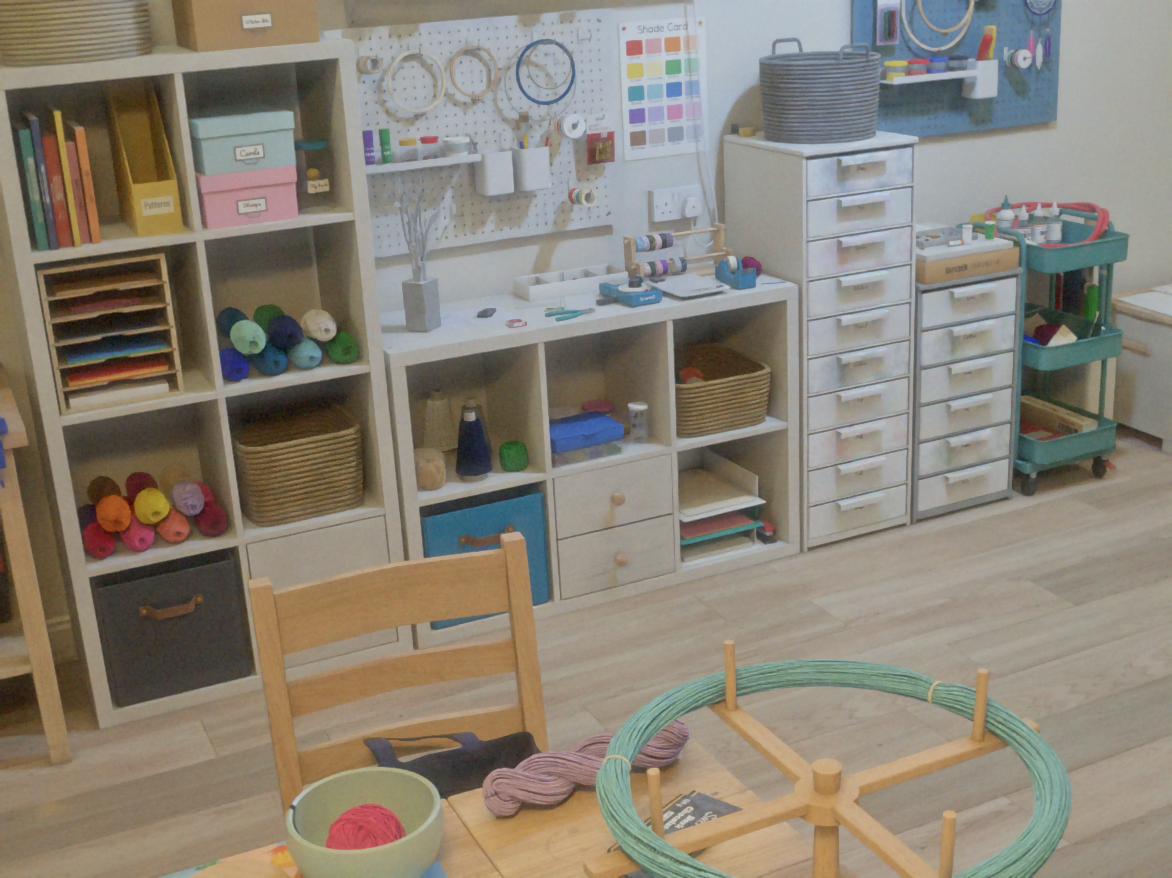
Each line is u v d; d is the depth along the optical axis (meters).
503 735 2.102
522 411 3.716
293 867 1.522
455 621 3.658
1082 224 4.364
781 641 3.571
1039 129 4.534
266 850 1.553
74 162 3.027
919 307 3.998
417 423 3.905
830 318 3.880
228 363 3.265
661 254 4.081
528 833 1.563
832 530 4.082
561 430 3.717
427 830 1.433
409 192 3.442
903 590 3.804
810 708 3.260
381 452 3.438
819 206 3.767
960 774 2.976
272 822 2.939
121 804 3.026
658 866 1.239
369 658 3.574
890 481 4.124
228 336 3.400
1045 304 4.742
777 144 3.824
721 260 3.864
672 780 1.647
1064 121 4.568
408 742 2.071
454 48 3.637
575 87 3.778
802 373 3.896
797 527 4.031
